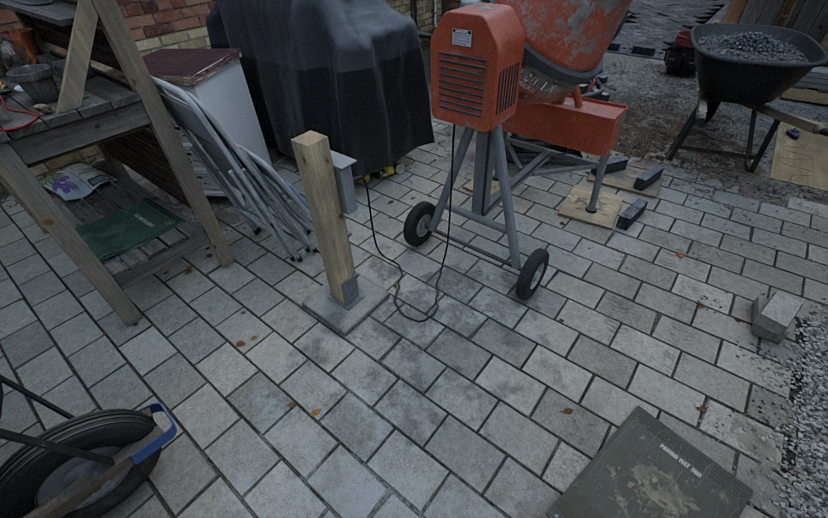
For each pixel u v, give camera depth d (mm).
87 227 1904
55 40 1911
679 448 1319
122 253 1772
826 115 3229
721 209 2324
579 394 1486
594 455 1319
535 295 1867
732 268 1955
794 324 1692
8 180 1299
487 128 1348
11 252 2248
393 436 1390
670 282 1898
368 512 1217
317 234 1591
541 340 1673
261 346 1699
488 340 1684
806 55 2418
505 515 1203
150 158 1982
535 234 2207
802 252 2024
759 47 2423
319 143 1322
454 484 1267
